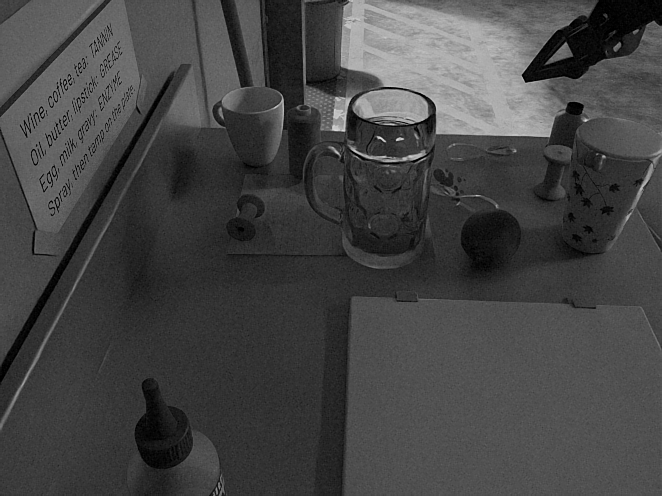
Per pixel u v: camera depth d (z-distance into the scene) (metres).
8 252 0.486
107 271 0.611
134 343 0.623
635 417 0.544
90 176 0.628
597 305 0.649
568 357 0.595
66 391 0.531
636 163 0.636
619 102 2.963
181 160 0.855
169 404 0.568
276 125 0.829
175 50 0.906
